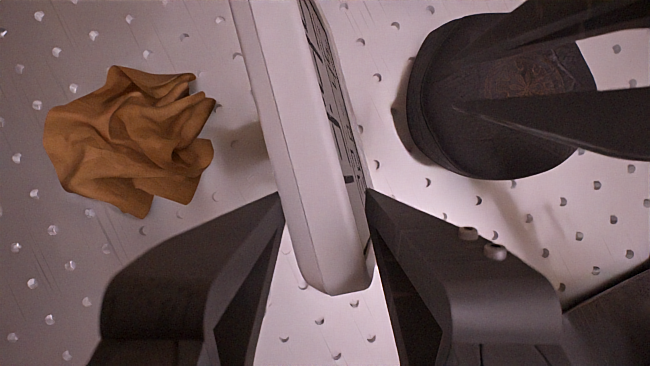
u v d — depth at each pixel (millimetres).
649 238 530
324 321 516
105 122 506
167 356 69
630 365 501
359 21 519
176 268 78
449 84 418
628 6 131
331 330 516
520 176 419
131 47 510
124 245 508
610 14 133
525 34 129
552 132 124
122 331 71
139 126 439
